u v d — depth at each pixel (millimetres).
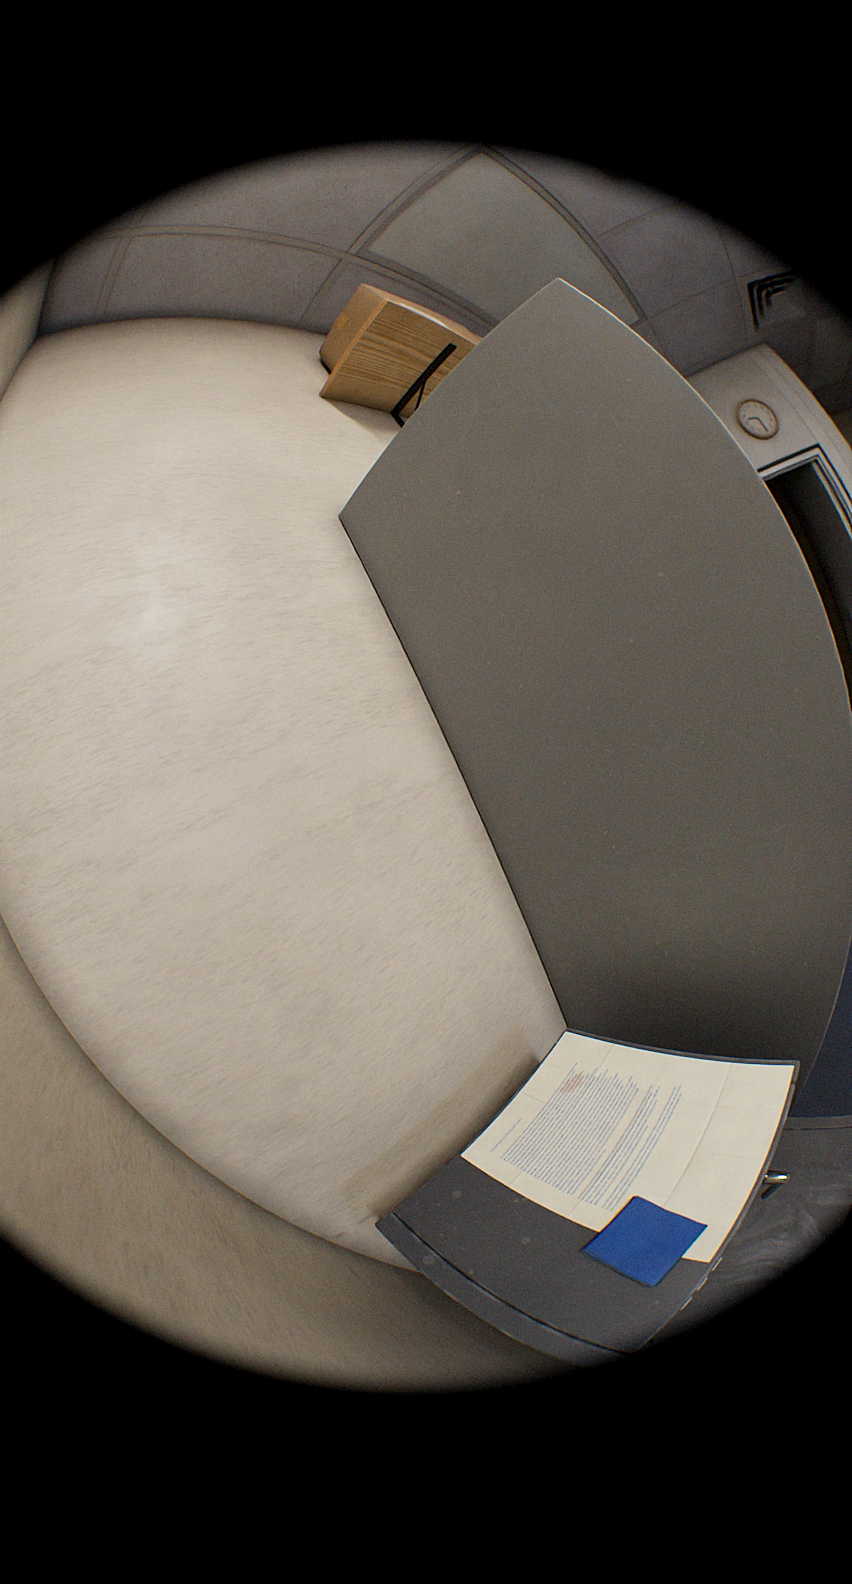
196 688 328
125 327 236
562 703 356
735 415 876
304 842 365
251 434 410
